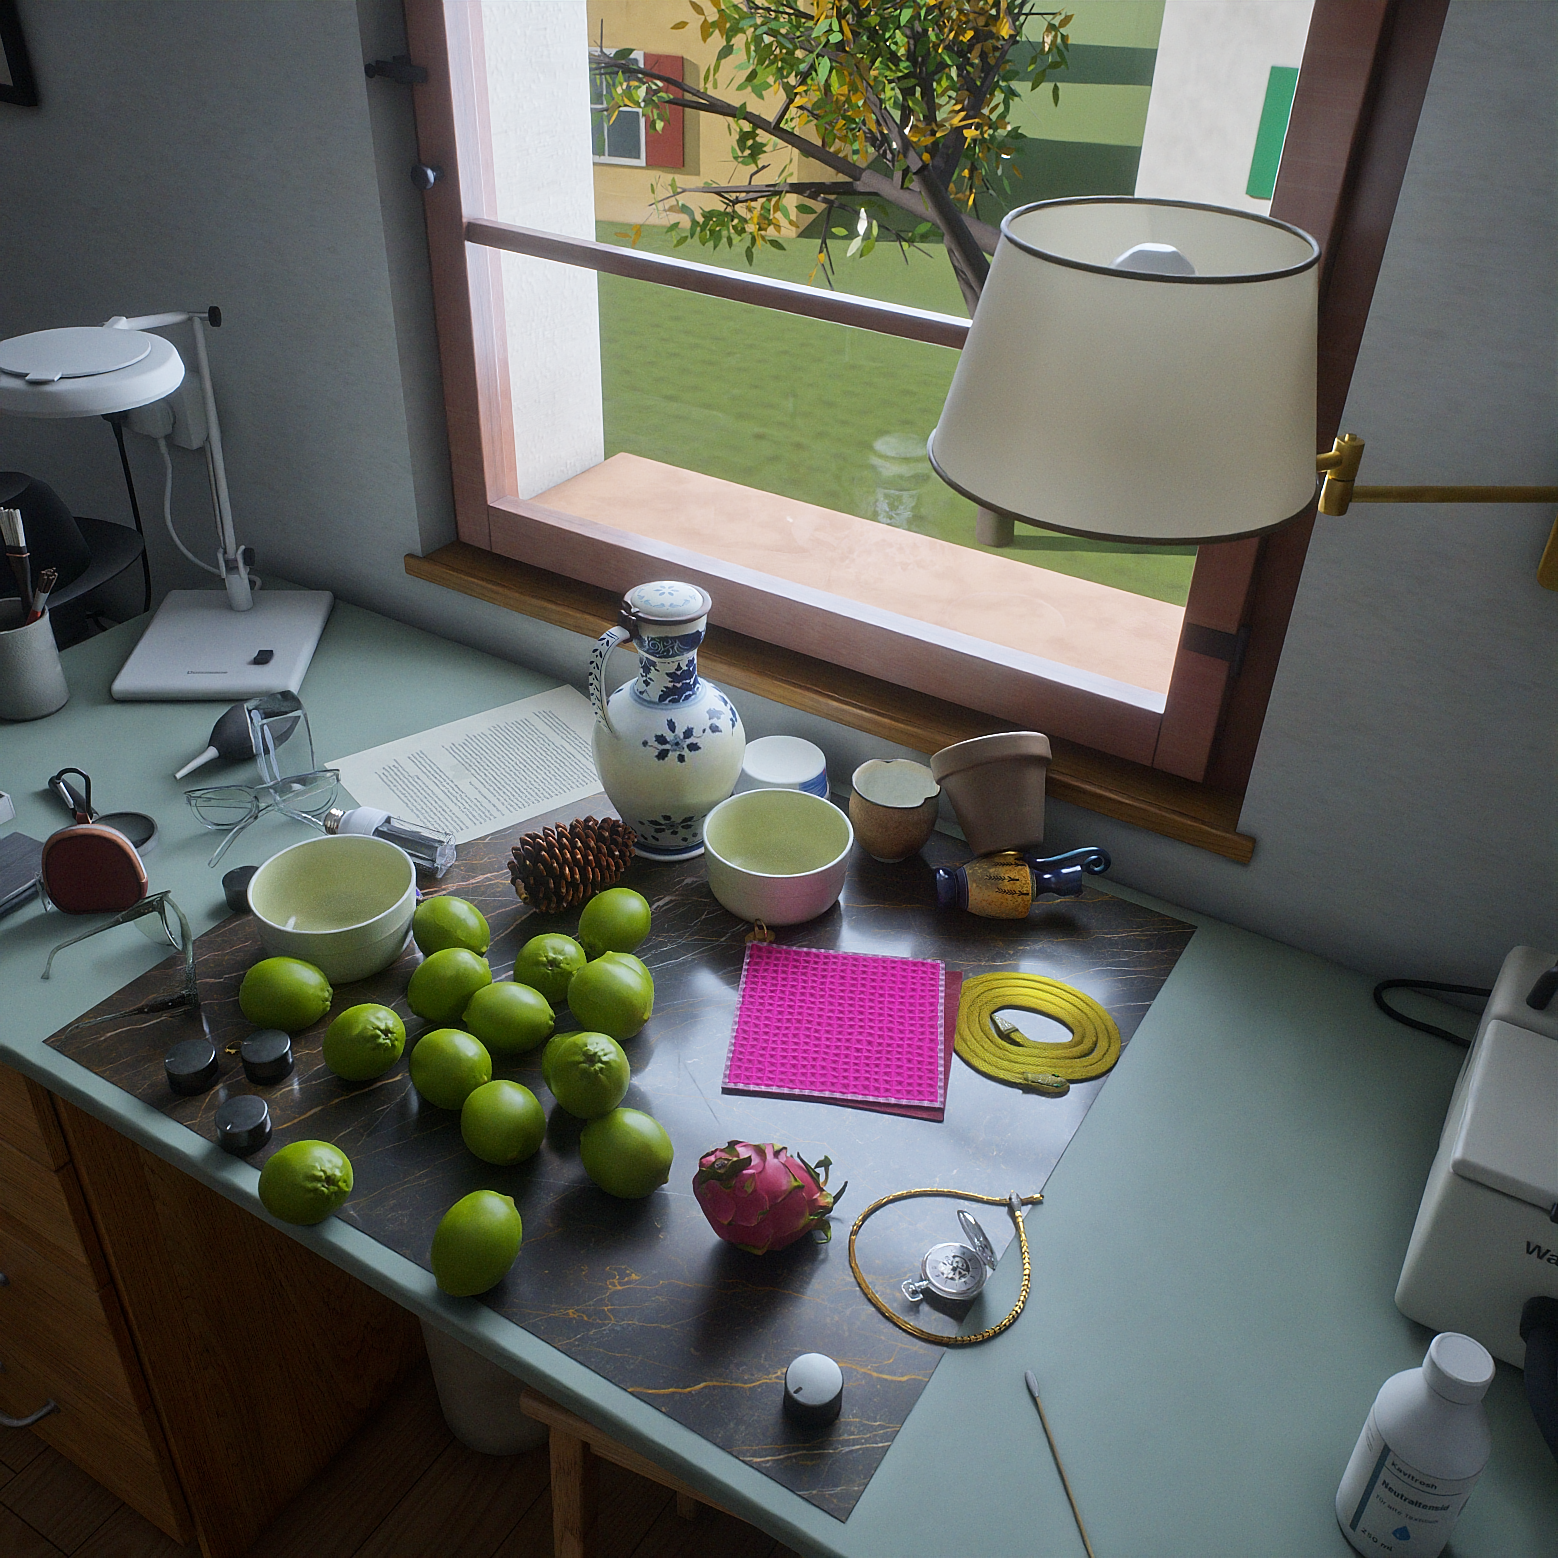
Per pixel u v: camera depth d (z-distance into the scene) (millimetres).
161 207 1731
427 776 1548
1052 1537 901
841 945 1347
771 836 1447
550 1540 1797
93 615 2140
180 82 1622
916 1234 1082
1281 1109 1199
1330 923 1359
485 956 1317
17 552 1572
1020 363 806
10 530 1563
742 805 1419
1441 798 1247
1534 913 1252
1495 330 1062
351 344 1673
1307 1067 1240
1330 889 1343
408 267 1615
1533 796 1206
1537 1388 920
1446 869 1275
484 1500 1835
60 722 1611
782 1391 973
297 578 1926
